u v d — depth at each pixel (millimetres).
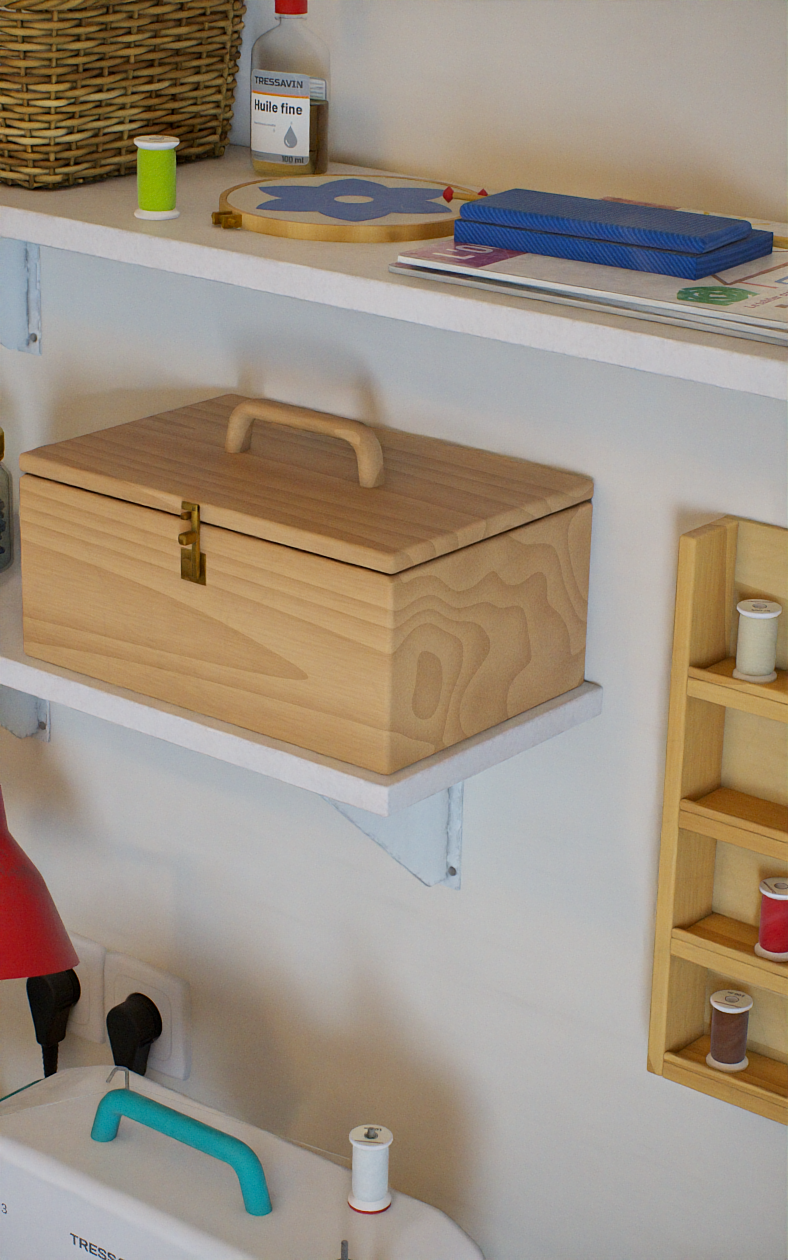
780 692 1578
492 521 1603
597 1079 1816
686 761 1640
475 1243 1629
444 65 1683
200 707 1664
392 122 1720
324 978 1957
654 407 1649
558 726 1693
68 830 2094
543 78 1639
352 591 1560
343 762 1600
